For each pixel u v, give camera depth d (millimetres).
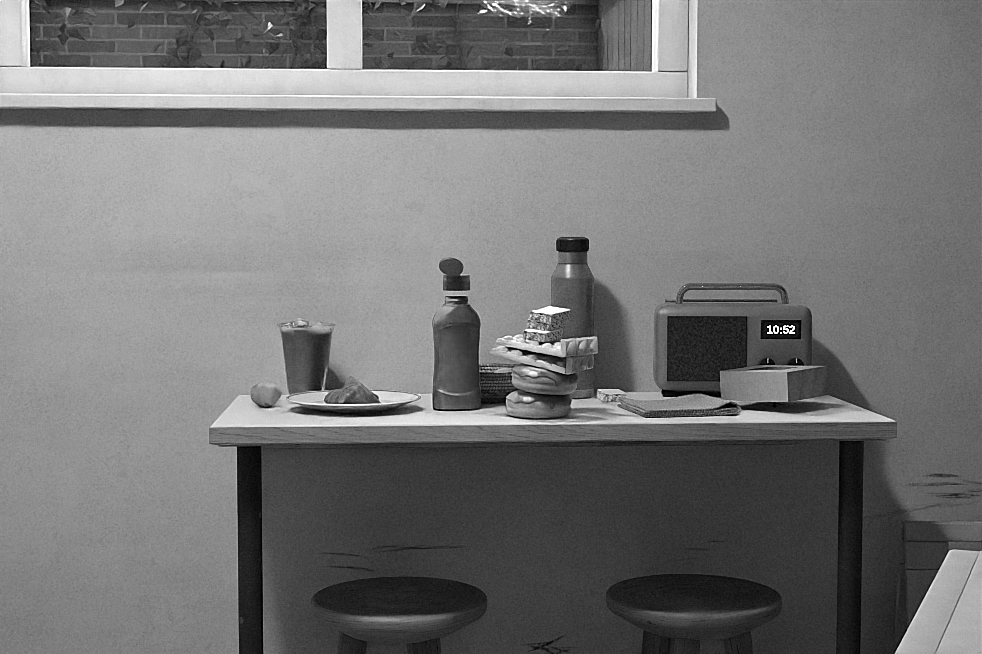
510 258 2570
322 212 2544
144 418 2547
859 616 2277
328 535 2581
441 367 2322
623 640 2627
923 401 2634
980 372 2638
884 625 2656
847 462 2259
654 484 2613
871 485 2638
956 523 2447
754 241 2596
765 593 2418
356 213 2548
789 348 2495
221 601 2576
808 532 2636
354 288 2556
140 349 2539
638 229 2582
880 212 2607
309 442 2166
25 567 2550
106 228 2522
